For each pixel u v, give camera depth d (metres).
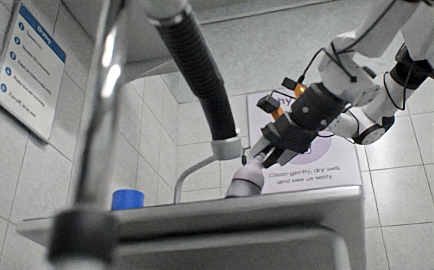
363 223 0.871
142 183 1.797
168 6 0.710
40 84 1.223
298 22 2.489
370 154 2.005
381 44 0.888
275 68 2.368
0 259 1.007
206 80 0.879
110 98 0.473
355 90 0.935
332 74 0.971
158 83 2.150
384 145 2.011
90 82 0.487
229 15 2.639
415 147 1.973
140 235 0.907
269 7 2.597
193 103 2.376
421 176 1.903
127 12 0.545
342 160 2.006
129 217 0.845
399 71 1.356
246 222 0.853
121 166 1.645
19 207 1.092
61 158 1.292
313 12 2.500
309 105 0.987
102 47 0.505
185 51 0.807
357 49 0.908
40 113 1.203
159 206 0.845
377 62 2.239
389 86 1.379
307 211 0.810
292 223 0.860
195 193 2.110
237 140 0.997
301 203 0.784
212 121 0.977
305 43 2.404
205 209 0.817
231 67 2.440
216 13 2.672
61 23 1.404
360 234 0.918
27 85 1.169
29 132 1.174
